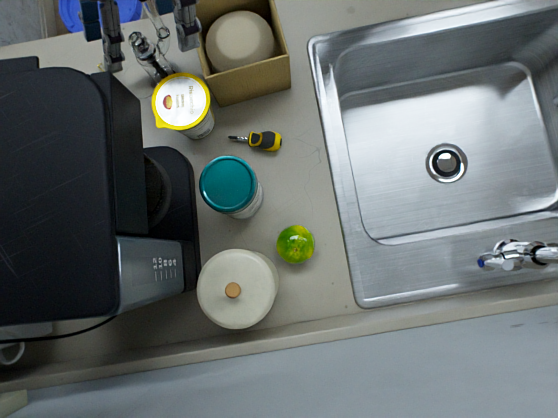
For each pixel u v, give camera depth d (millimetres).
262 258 556
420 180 846
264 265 539
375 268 664
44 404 493
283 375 442
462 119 854
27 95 383
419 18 705
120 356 629
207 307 535
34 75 384
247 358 549
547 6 694
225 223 691
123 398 459
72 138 375
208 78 596
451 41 741
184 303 680
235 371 493
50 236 366
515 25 726
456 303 590
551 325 458
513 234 655
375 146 860
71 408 456
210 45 640
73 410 447
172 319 678
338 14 719
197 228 678
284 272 675
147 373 561
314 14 722
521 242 606
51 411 458
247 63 630
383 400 326
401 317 560
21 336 601
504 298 566
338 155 689
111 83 398
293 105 706
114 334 682
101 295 357
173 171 666
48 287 361
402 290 657
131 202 416
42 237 366
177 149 711
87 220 365
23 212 370
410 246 664
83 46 745
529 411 269
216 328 672
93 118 376
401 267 661
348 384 378
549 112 820
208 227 692
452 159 843
